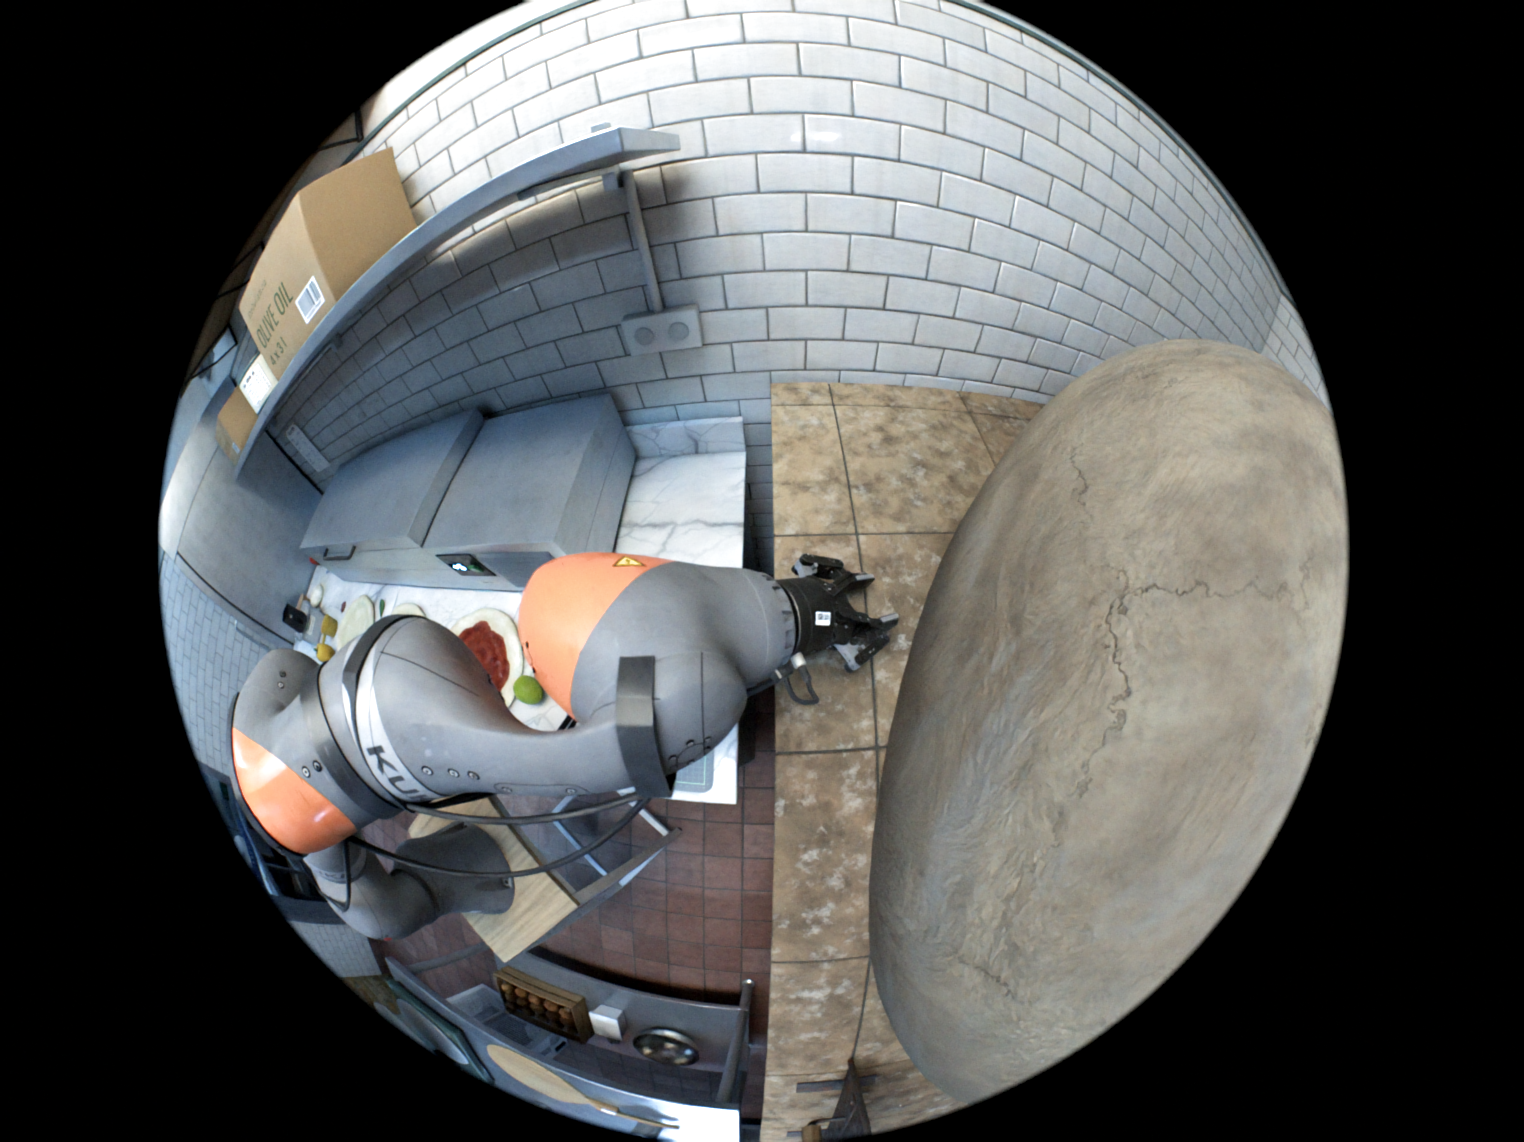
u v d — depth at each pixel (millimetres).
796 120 277
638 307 593
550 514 566
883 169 340
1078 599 183
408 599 764
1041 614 210
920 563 503
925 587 485
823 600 327
